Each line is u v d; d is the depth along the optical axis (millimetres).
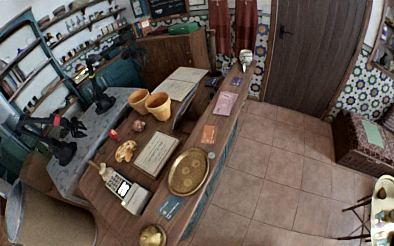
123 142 749
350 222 709
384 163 645
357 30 513
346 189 927
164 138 704
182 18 1349
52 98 1141
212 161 464
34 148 1724
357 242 538
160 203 399
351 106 1087
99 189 584
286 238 859
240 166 1351
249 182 1239
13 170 1243
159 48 1419
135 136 763
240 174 1302
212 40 800
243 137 1552
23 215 355
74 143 780
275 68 1383
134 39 649
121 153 669
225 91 672
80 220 927
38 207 530
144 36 1460
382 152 638
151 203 401
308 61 1100
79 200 661
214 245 947
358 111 1050
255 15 986
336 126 1282
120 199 525
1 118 1093
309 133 1433
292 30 956
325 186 1030
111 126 863
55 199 804
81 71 1262
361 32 491
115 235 1041
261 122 1640
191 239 1001
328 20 660
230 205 1140
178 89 953
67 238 677
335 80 1042
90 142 768
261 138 1506
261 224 989
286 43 1095
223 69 936
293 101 1577
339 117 1234
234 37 1319
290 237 855
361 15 375
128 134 781
